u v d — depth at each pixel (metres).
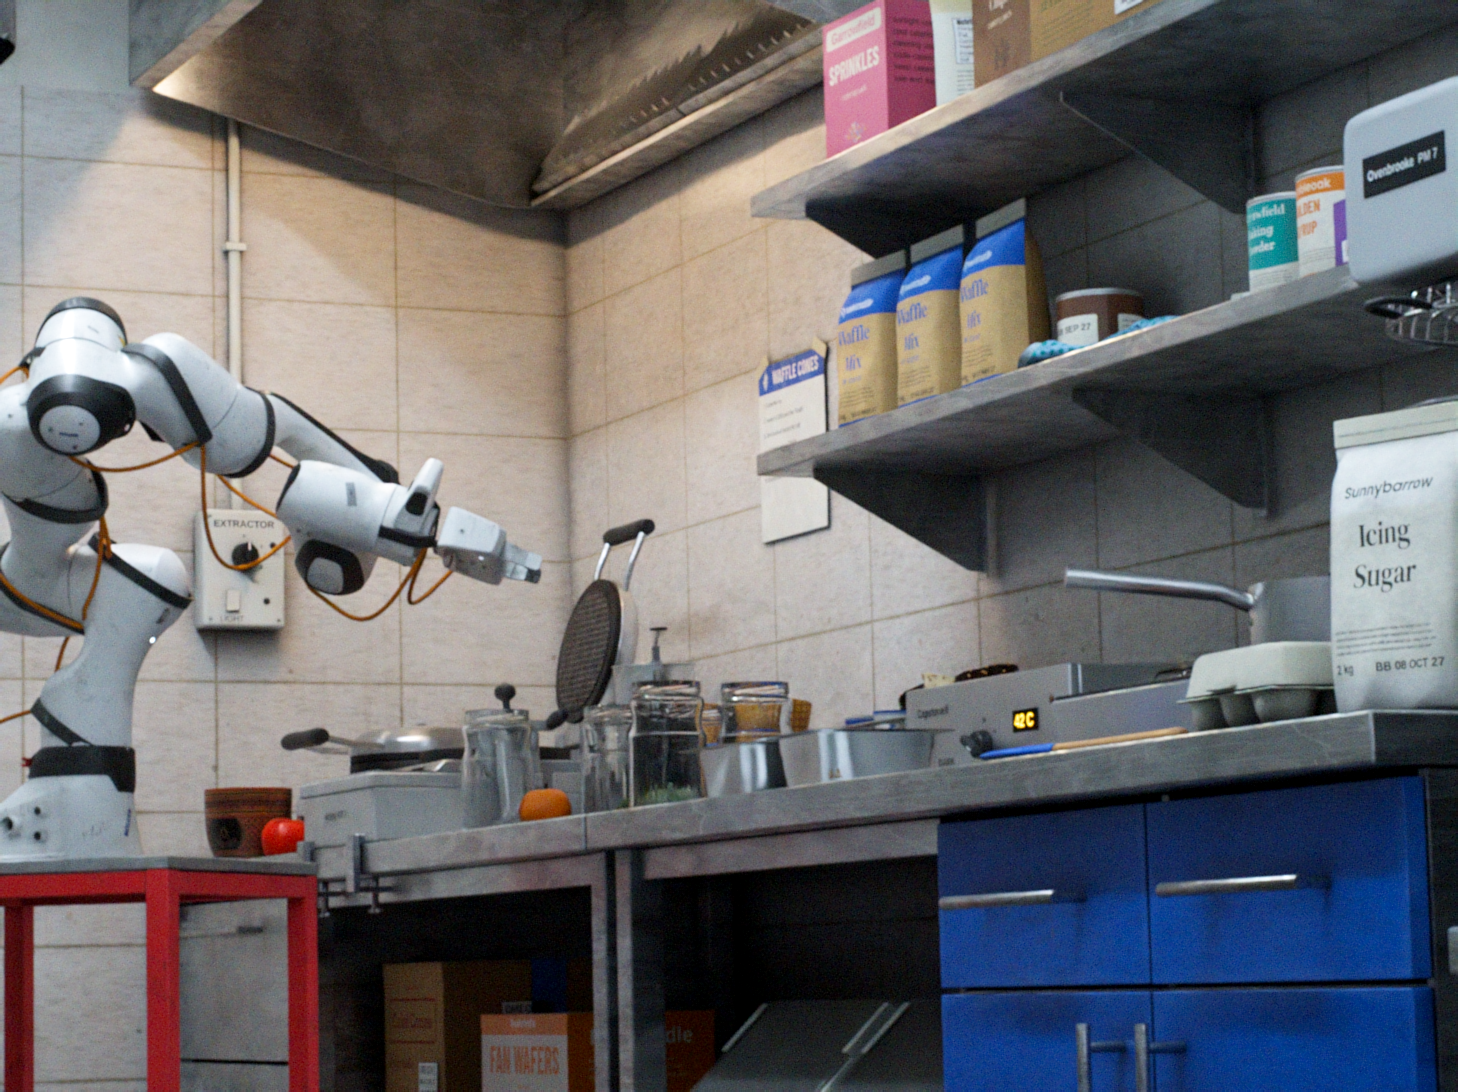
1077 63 3.966
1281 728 2.833
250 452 4.382
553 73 6.000
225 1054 5.370
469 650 5.898
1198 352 3.817
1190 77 4.028
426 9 5.920
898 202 4.640
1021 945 3.260
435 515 4.440
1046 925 3.221
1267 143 4.157
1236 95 4.115
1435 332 3.730
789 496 5.240
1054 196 4.591
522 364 5.992
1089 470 4.495
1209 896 2.984
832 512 5.128
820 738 3.791
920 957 4.856
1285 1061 2.878
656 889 4.050
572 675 5.405
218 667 5.722
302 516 4.428
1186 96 4.114
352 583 4.492
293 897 4.601
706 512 5.510
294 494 4.422
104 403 4.266
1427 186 3.043
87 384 4.263
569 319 6.019
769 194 4.658
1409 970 2.733
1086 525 4.497
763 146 5.365
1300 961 2.863
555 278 6.034
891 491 4.657
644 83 5.690
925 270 4.487
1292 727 2.819
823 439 4.499
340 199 5.894
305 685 5.777
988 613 4.715
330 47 5.844
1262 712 2.949
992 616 4.705
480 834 4.367
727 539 5.440
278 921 5.164
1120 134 4.102
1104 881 3.134
